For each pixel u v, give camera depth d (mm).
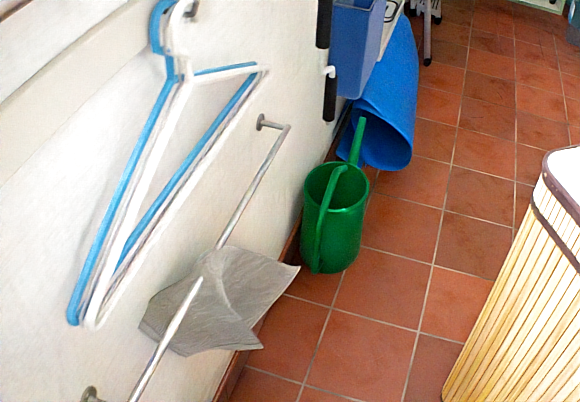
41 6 323
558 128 1751
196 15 464
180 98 484
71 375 471
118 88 446
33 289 392
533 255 691
